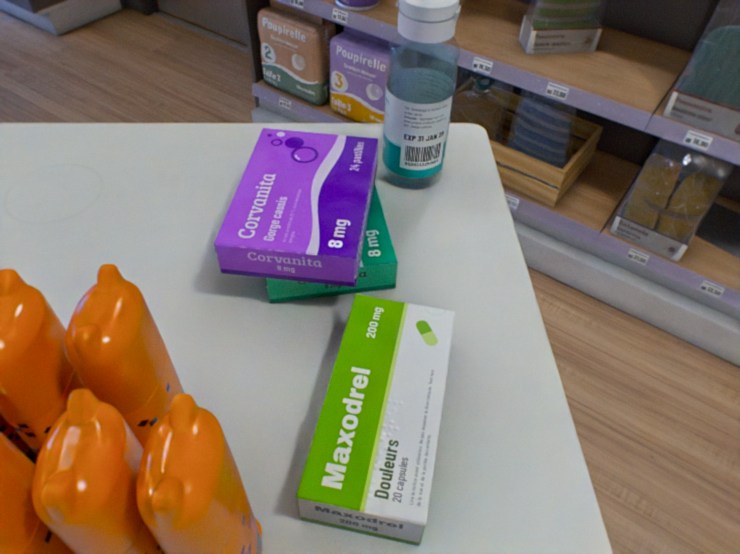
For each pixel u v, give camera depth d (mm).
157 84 2378
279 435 264
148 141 409
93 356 171
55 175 381
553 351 1546
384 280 317
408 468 229
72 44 2579
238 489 174
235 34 2603
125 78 2401
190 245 342
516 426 270
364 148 337
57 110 2232
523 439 266
